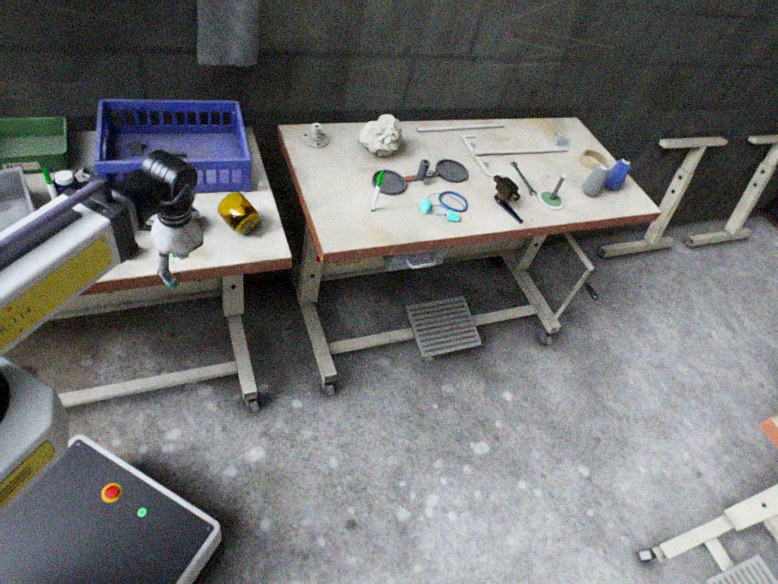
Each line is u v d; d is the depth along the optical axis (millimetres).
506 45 1760
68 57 1323
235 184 1399
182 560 1302
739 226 3076
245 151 1366
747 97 2450
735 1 1966
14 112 1377
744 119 2579
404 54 1653
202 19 1290
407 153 1698
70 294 745
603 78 2033
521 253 2345
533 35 1767
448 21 1618
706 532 1777
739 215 3056
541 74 1910
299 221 2050
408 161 1671
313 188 1494
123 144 1439
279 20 1438
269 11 1410
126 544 1299
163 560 1294
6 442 681
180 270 1216
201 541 1338
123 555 1283
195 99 1526
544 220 1624
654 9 1861
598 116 2190
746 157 2863
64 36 1284
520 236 1601
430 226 1495
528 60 1841
